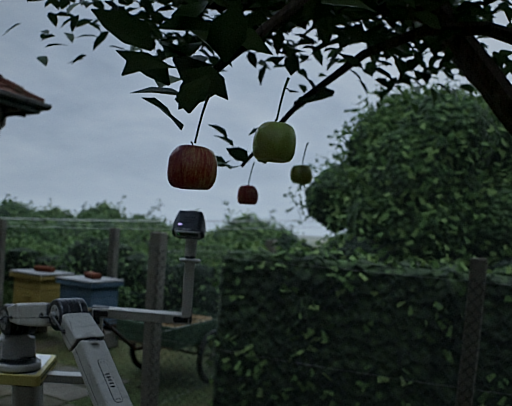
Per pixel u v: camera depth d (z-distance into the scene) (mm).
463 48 1681
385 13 1853
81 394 4307
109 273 6526
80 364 1123
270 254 4132
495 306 3311
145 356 3826
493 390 2973
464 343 3038
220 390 3959
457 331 3397
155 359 3789
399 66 2097
